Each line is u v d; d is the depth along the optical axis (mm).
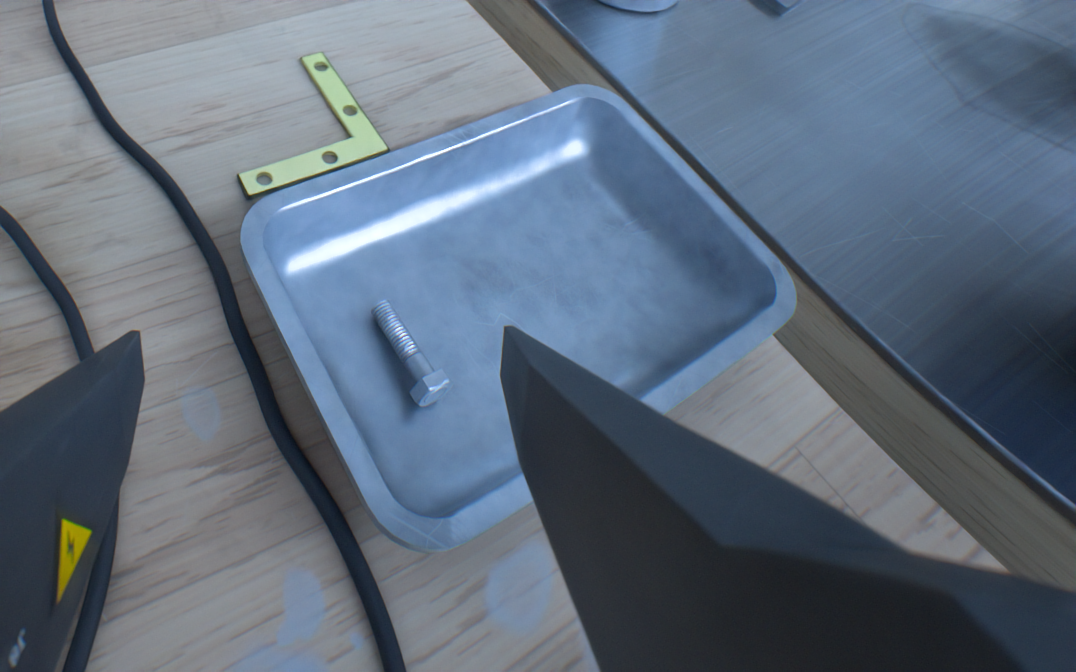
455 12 297
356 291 193
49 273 186
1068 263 208
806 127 252
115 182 220
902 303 193
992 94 273
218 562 138
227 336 183
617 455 71
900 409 182
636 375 172
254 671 123
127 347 106
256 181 222
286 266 194
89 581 131
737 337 159
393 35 283
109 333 180
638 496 67
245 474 154
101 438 92
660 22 300
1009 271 204
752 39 294
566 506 82
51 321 181
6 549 68
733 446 160
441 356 178
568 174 228
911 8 322
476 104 256
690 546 58
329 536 144
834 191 228
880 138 249
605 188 223
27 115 238
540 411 91
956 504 176
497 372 174
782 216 219
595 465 76
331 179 196
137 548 139
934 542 147
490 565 140
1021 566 168
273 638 128
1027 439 166
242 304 190
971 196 228
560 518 84
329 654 126
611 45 286
